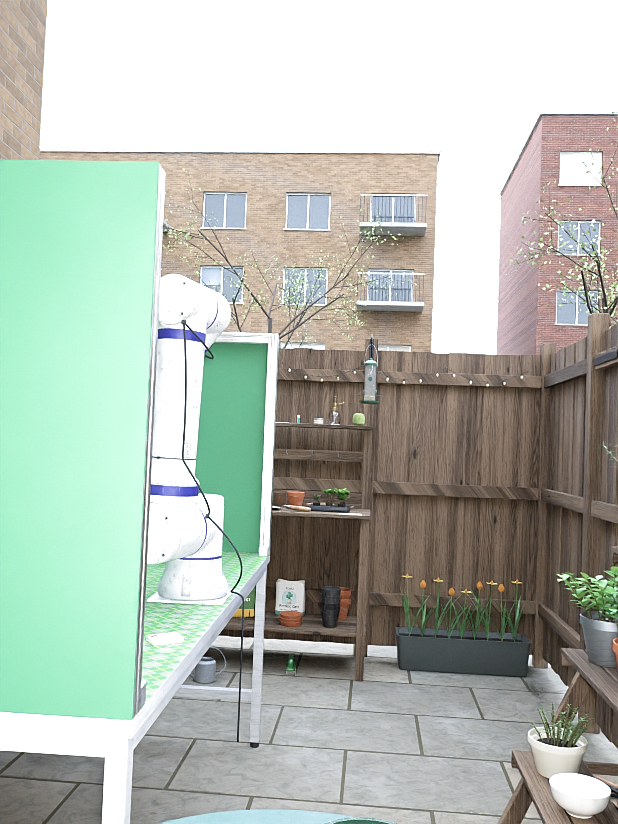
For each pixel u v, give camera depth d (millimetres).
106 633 1210
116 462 1221
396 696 3726
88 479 1222
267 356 3097
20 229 1247
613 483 3171
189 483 1980
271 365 3103
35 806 2480
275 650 4477
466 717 3470
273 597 4468
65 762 2822
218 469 3130
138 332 1227
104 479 1221
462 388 4461
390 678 4017
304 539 4501
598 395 3388
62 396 1231
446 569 4424
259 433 3125
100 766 2800
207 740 3083
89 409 1227
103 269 1235
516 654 4123
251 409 3132
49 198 1246
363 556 3963
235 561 2863
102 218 1239
